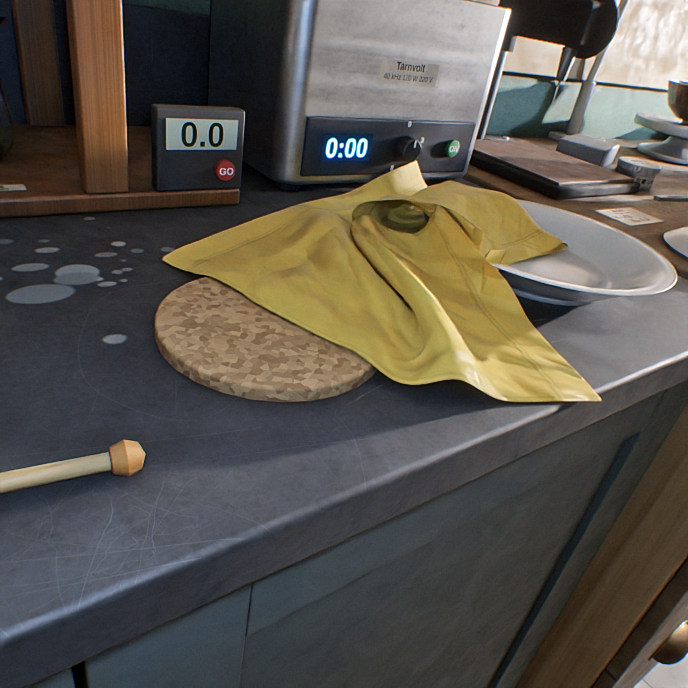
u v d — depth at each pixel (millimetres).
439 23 517
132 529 194
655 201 740
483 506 363
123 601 178
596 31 681
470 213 481
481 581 468
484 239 440
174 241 398
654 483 599
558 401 304
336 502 221
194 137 428
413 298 316
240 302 323
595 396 311
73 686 219
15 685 170
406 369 293
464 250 380
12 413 232
